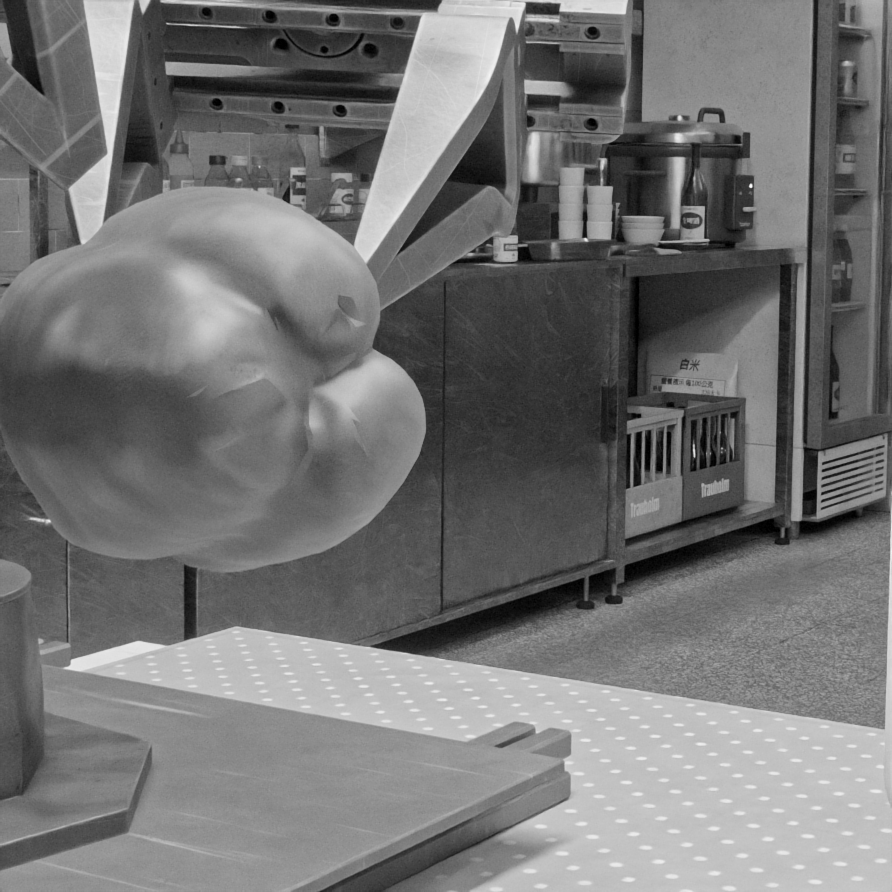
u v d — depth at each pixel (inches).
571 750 38.57
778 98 233.72
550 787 35.00
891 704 29.63
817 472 242.67
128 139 19.21
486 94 17.53
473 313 177.48
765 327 236.53
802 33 231.67
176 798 30.68
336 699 41.97
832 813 35.04
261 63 20.41
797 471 235.72
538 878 31.66
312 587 159.32
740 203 224.62
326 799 30.73
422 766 32.47
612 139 19.51
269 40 20.24
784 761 38.05
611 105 19.31
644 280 244.17
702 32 238.03
